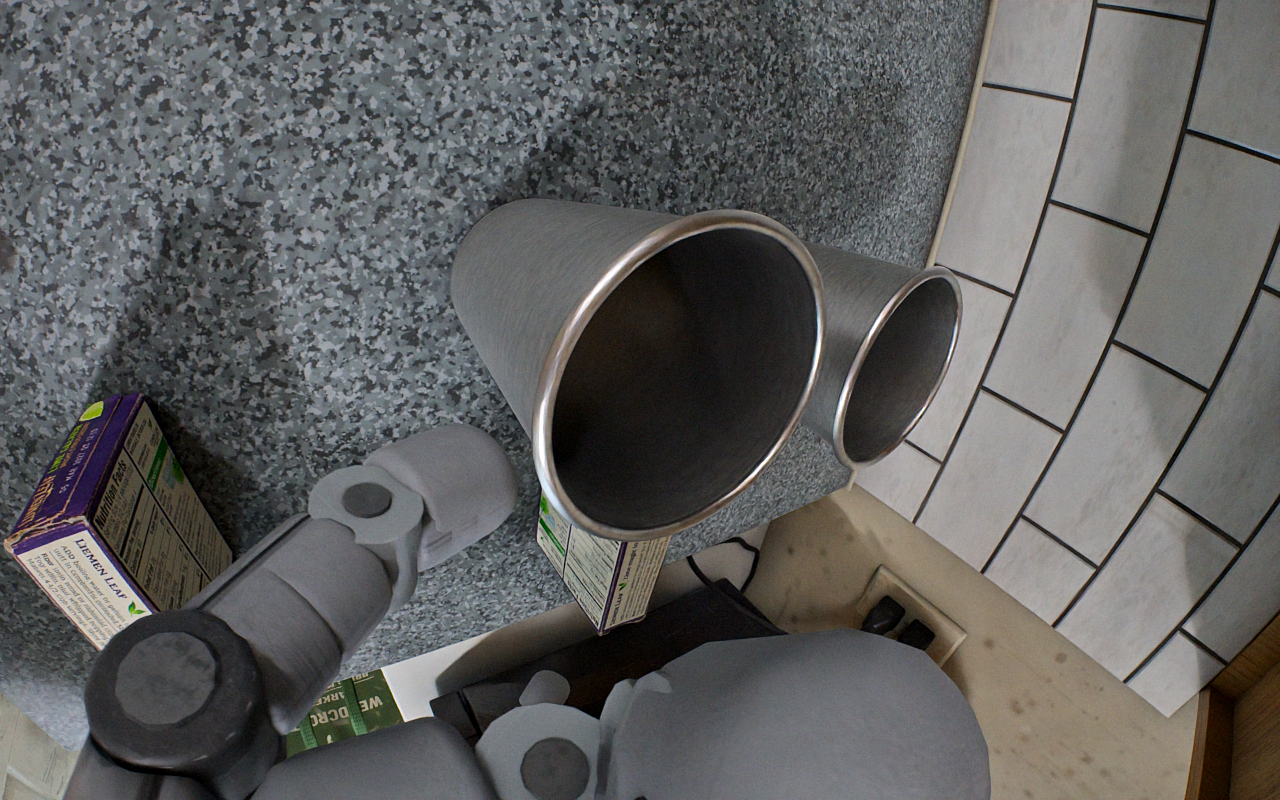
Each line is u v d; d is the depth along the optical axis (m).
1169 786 0.240
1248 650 0.196
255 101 0.105
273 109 0.110
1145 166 0.215
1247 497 0.199
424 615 0.251
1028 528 0.340
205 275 0.121
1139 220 0.229
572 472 0.139
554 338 0.089
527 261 0.119
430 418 0.199
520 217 0.144
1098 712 0.299
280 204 0.126
